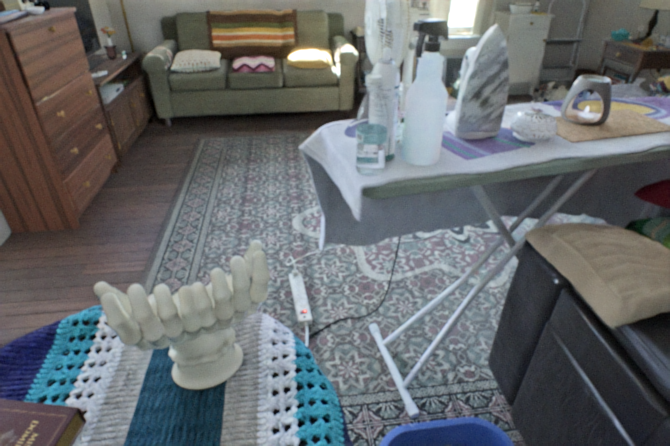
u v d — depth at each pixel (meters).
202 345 0.624
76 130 2.338
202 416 0.598
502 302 1.854
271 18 3.818
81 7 2.999
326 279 1.982
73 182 2.272
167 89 3.501
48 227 2.317
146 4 3.884
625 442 0.856
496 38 0.946
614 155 1.022
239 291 0.517
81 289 1.925
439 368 1.561
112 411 0.603
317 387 0.633
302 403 0.625
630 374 0.839
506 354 1.341
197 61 3.458
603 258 0.870
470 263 2.084
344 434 0.632
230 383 0.647
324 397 0.621
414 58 4.424
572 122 1.180
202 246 2.198
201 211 2.491
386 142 0.947
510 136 1.111
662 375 0.762
